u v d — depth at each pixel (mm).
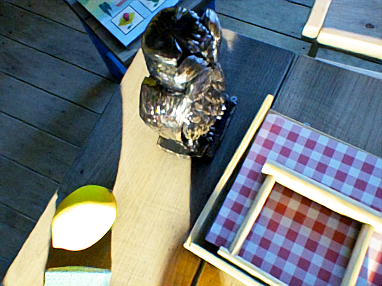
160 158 458
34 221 1240
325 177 401
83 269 397
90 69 1410
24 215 1255
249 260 382
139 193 446
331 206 377
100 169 462
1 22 1523
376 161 401
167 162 455
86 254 430
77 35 1466
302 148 414
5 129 1363
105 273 399
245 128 459
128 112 483
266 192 384
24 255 437
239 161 422
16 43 1483
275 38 1367
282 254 380
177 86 292
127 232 433
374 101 452
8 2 1554
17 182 1291
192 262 414
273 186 404
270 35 1373
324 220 387
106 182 455
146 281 413
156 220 434
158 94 337
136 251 425
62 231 389
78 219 385
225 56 495
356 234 380
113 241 431
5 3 1552
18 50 1471
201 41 290
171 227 429
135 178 453
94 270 395
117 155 465
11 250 1216
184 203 436
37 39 1479
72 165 468
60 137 1330
